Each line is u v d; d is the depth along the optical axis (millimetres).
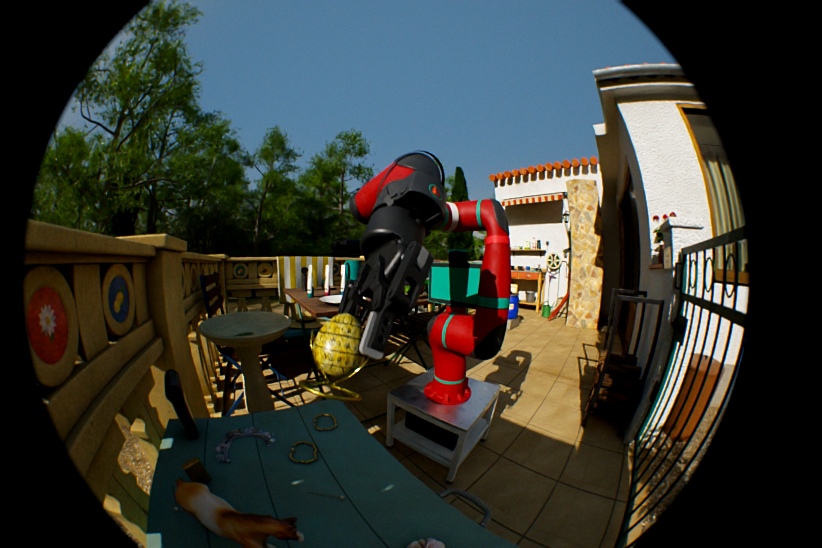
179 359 456
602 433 593
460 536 146
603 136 1169
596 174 2641
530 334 2515
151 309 380
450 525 171
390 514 203
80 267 101
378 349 176
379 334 179
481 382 909
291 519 102
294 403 1208
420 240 254
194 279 912
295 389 1380
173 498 102
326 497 229
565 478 451
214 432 311
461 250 776
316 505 208
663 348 388
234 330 848
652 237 700
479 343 598
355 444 376
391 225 237
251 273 1923
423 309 2623
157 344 360
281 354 1965
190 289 820
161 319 401
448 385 789
